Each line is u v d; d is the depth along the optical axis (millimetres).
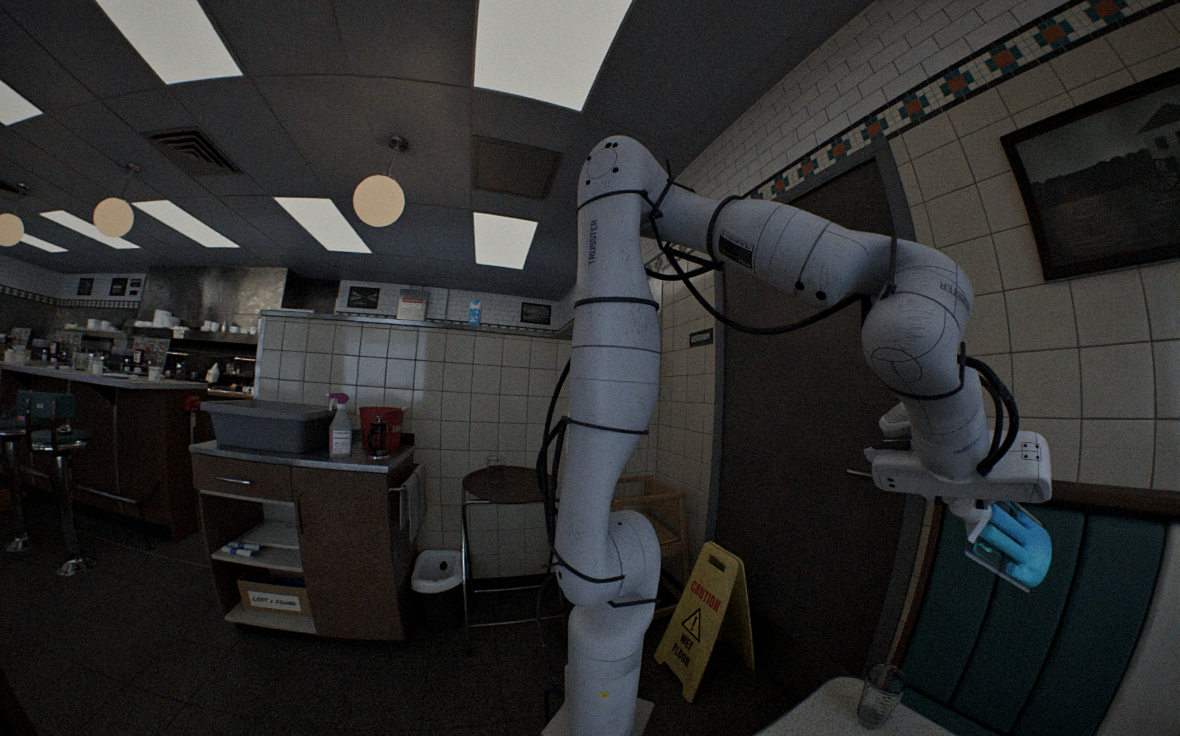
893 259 162
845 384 872
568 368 404
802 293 214
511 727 694
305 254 2837
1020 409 391
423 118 1325
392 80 1032
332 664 739
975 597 352
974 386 153
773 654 915
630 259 273
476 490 1193
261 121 995
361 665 790
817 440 953
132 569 544
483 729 666
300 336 1220
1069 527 224
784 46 854
